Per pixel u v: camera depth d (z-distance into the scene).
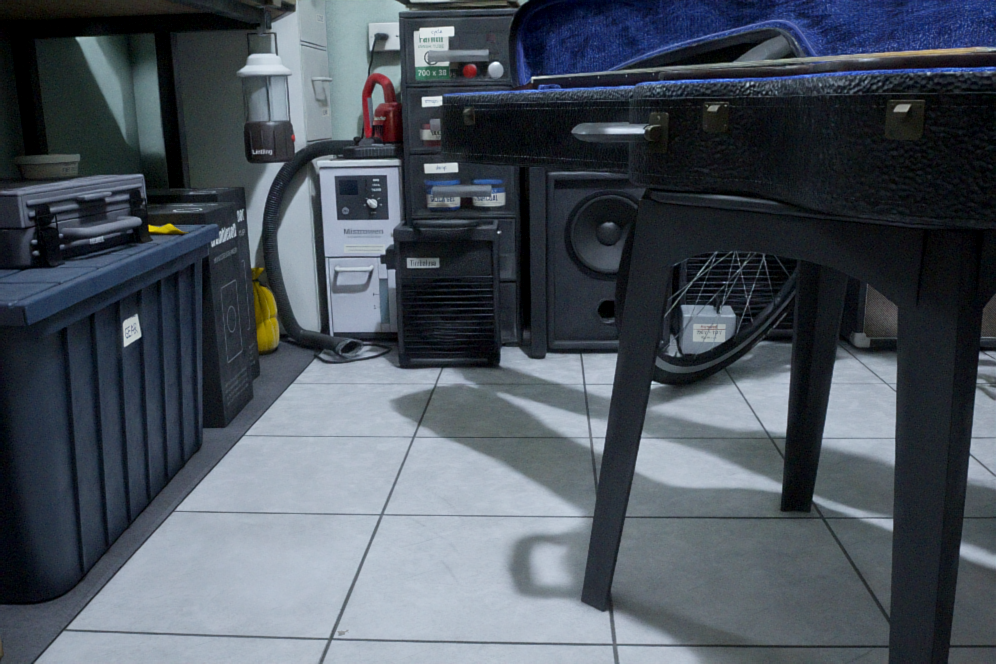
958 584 1.031
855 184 0.627
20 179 1.272
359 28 2.312
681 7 1.258
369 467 1.414
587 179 1.935
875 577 1.053
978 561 1.081
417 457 1.452
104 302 1.069
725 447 1.468
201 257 1.411
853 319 2.006
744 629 0.956
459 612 1.001
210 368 1.559
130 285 1.144
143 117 2.404
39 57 1.932
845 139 0.630
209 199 1.665
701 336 1.975
